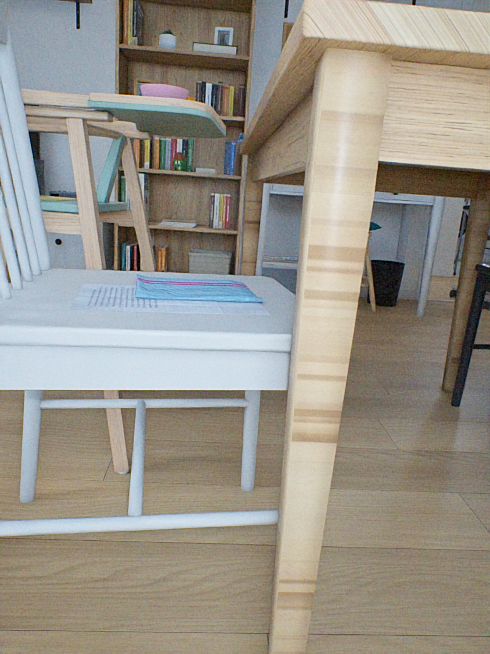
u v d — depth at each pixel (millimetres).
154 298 708
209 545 910
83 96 994
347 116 417
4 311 594
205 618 754
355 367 1949
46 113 1022
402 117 435
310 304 458
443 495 1124
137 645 702
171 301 710
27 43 2933
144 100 974
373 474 1189
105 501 1014
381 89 413
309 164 457
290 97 616
